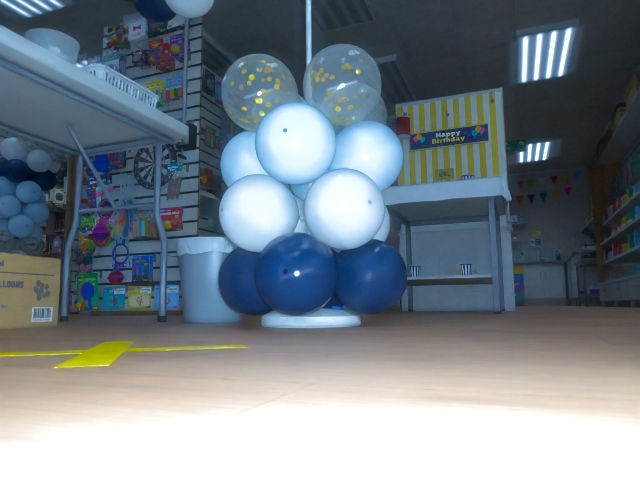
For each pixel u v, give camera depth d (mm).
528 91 6802
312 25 5148
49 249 6050
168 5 1821
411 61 5931
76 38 5351
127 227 3365
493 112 3930
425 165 4083
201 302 1551
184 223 3316
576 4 4832
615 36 5420
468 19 5068
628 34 5382
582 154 9710
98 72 1611
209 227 4386
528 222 10703
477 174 3920
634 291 5077
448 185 2803
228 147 1336
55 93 1512
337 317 1202
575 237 10332
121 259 3480
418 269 3174
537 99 7072
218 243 1554
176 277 3289
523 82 6356
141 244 3430
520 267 10113
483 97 3973
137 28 3503
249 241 1194
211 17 4988
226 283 1282
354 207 1120
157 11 1980
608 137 6489
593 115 7697
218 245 1554
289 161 1134
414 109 4174
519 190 10847
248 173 1305
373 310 1238
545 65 5908
